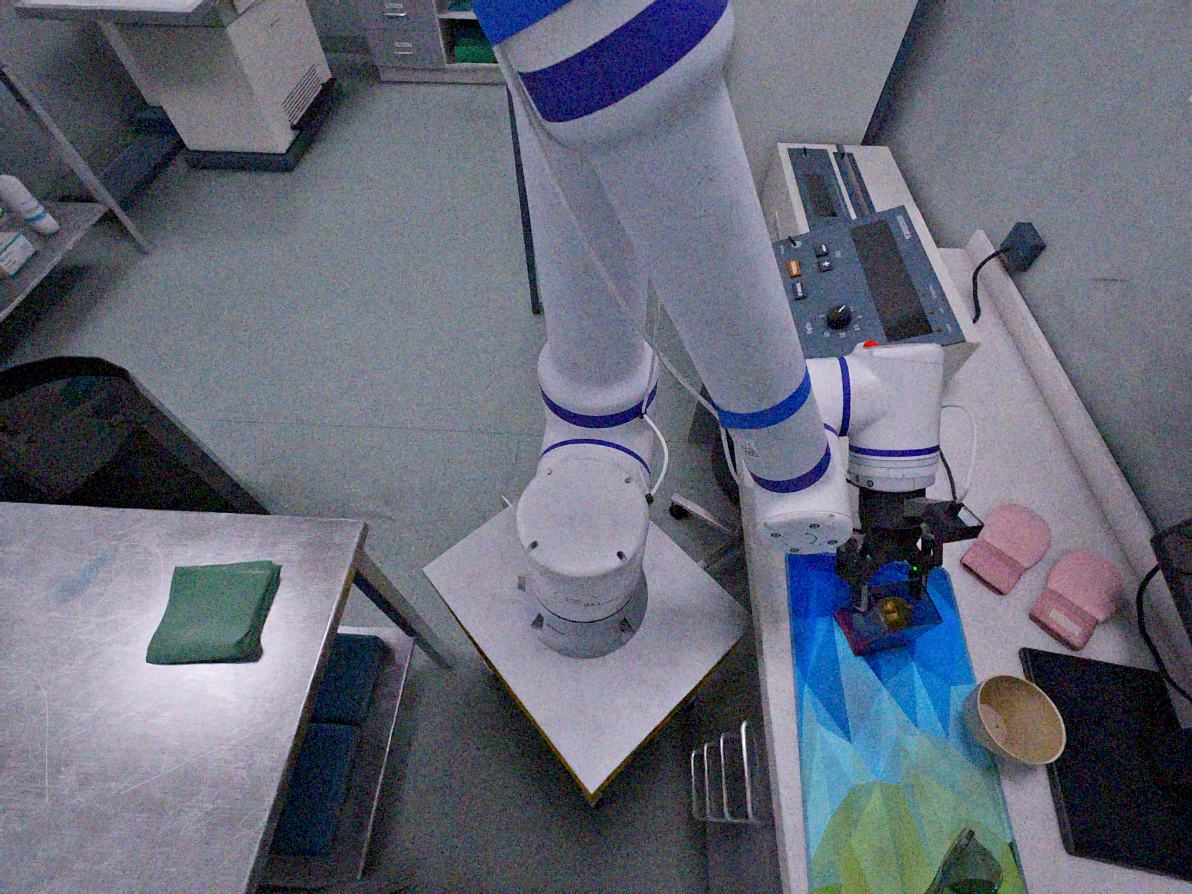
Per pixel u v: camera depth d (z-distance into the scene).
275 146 2.817
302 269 2.446
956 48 1.381
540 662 0.809
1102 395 0.925
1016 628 0.779
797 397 0.458
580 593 0.633
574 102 0.268
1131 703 0.712
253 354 2.155
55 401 1.278
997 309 1.149
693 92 0.267
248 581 0.792
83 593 0.795
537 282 2.166
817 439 0.514
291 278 2.411
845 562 0.686
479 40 3.372
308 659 0.747
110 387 1.303
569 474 0.657
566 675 0.799
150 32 2.420
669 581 0.880
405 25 3.194
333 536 0.849
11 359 2.128
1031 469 0.930
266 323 2.252
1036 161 1.097
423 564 1.673
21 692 0.720
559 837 1.295
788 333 0.417
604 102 0.263
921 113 1.529
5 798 0.655
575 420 0.675
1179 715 0.717
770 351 0.411
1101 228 0.942
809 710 0.714
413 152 3.010
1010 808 0.658
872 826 0.645
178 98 2.645
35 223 2.137
